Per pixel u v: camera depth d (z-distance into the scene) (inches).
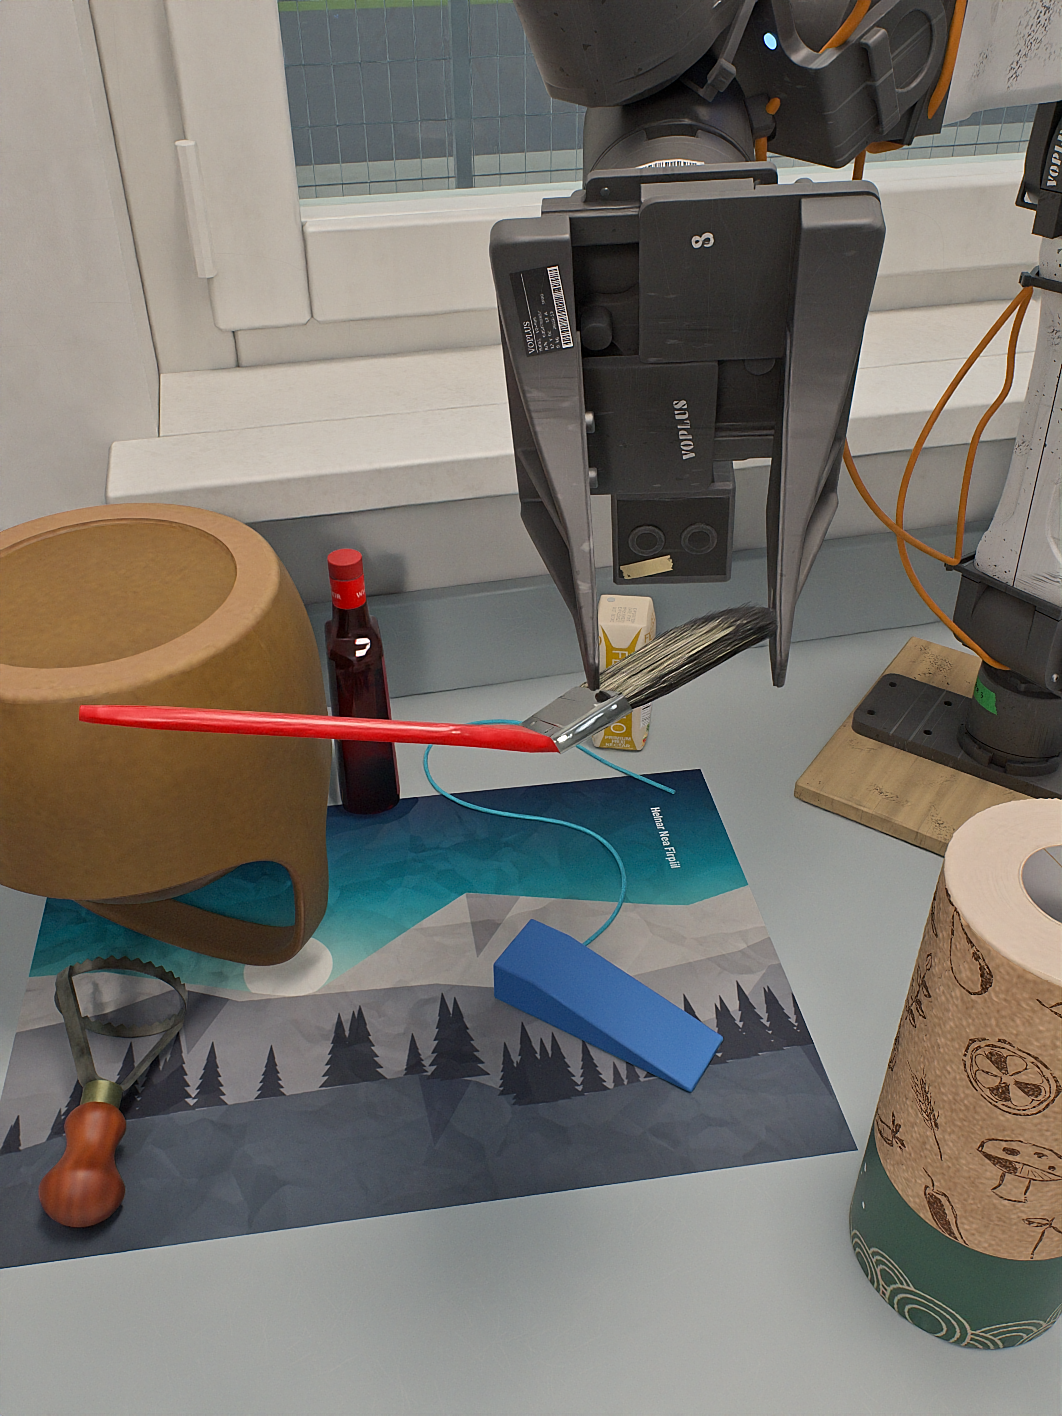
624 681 13.32
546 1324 20.96
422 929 28.27
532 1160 23.47
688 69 15.53
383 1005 26.50
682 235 12.59
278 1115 24.30
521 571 34.95
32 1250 22.06
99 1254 21.99
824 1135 23.88
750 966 27.33
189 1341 20.76
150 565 23.45
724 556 16.97
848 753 32.53
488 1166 23.37
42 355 28.53
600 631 31.39
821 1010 26.35
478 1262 21.86
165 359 33.30
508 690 35.85
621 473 15.26
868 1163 20.97
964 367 25.19
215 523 24.47
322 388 32.59
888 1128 19.81
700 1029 25.63
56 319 28.15
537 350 12.83
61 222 27.00
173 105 29.83
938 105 16.76
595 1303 21.25
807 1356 20.51
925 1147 18.76
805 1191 22.94
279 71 29.22
